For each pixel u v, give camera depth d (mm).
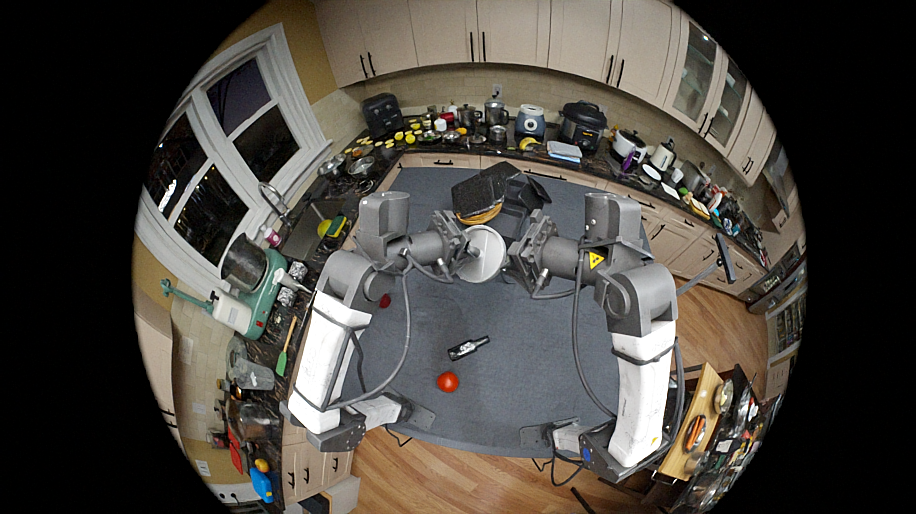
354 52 688
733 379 338
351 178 1054
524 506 833
